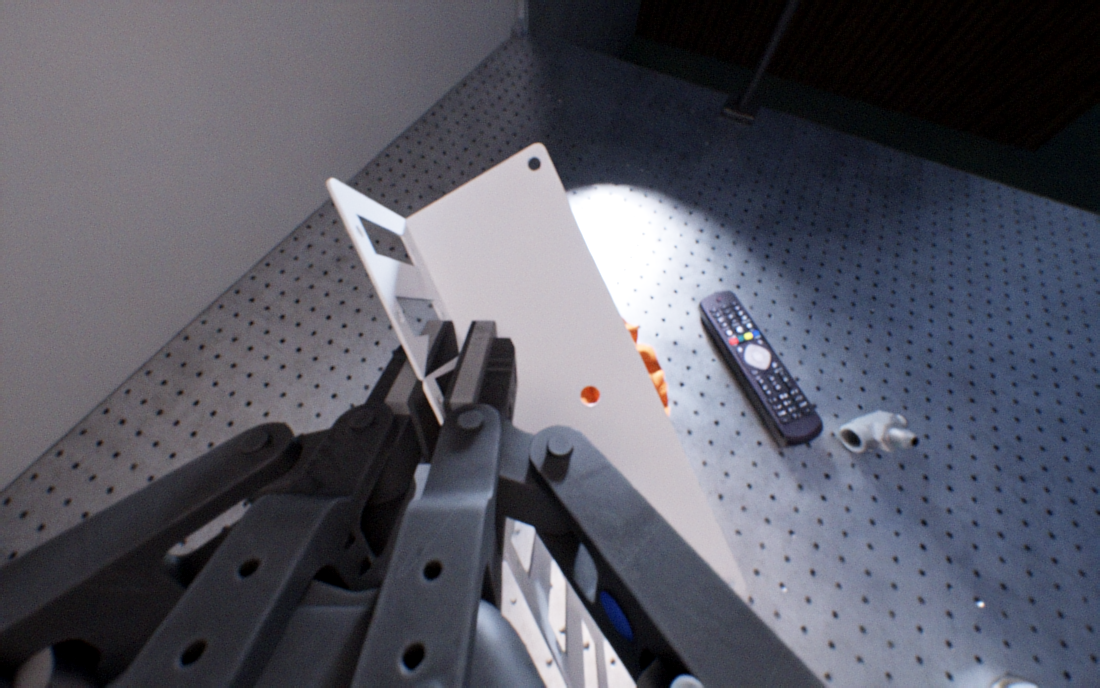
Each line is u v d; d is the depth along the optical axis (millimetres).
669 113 707
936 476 424
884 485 417
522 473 74
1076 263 582
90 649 61
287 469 74
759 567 375
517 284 133
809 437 417
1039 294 550
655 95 731
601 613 65
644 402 133
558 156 638
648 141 667
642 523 61
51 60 291
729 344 463
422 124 659
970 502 413
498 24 750
